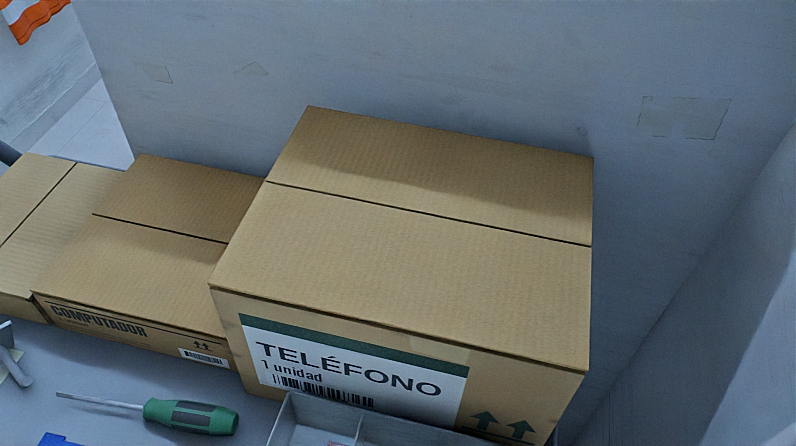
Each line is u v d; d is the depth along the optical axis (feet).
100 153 7.255
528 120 1.982
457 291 1.521
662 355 2.454
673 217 2.141
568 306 1.502
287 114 2.222
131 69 2.244
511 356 1.431
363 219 1.676
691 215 2.114
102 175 2.422
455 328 1.446
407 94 2.022
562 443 3.715
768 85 1.695
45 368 2.033
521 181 1.806
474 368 1.504
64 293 1.953
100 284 1.983
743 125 1.806
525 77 1.864
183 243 2.115
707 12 1.587
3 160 2.558
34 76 7.133
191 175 2.349
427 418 1.795
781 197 1.750
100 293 1.959
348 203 1.716
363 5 1.815
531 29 1.742
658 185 2.051
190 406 1.875
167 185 2.307
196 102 2.290
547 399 1.532
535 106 1.935
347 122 1.966
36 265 2.105
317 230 1.642
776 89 1.698
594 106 1.882
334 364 1.678
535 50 1.788
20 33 6.228
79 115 7.729
